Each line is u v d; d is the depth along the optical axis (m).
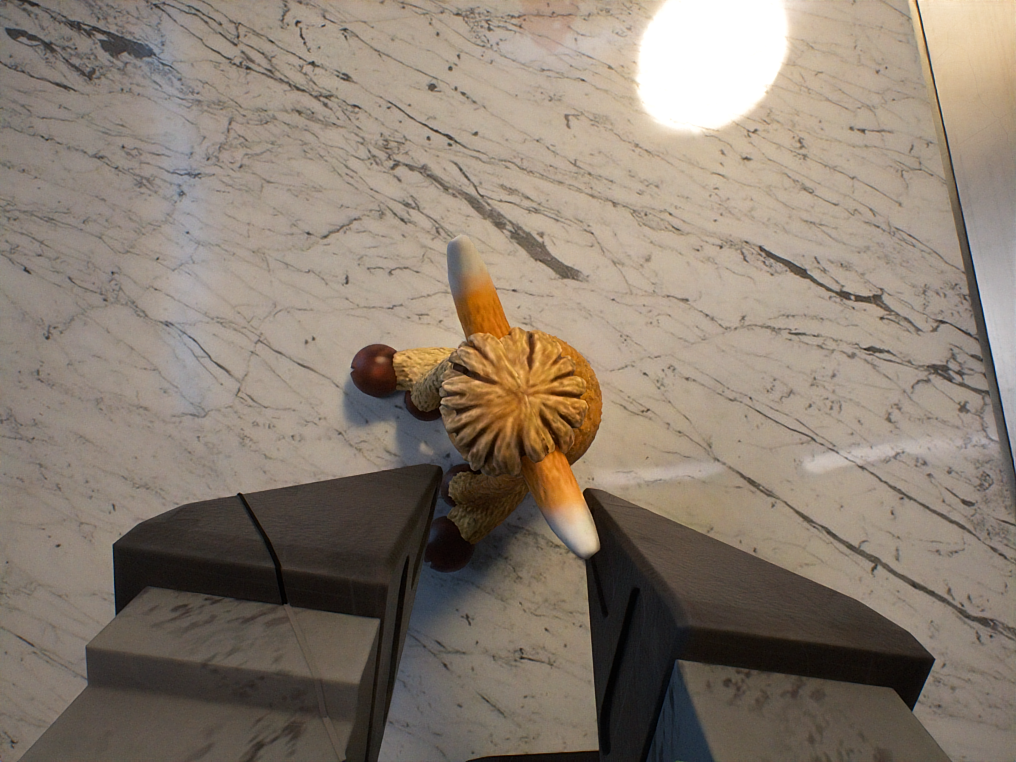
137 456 0.185
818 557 0.179
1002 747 0.173
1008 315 0.183
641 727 0.061
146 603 0.051
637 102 0.192
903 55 0.192
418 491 0.088
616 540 0.083
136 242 0.191
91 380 0.187
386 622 0.057
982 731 0.174
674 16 0.195
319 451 0.184
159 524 0.056
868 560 0.178
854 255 0.187
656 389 0.184
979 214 0.187
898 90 0.191
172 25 0.197
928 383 0.183
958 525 0.179
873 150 0.190
